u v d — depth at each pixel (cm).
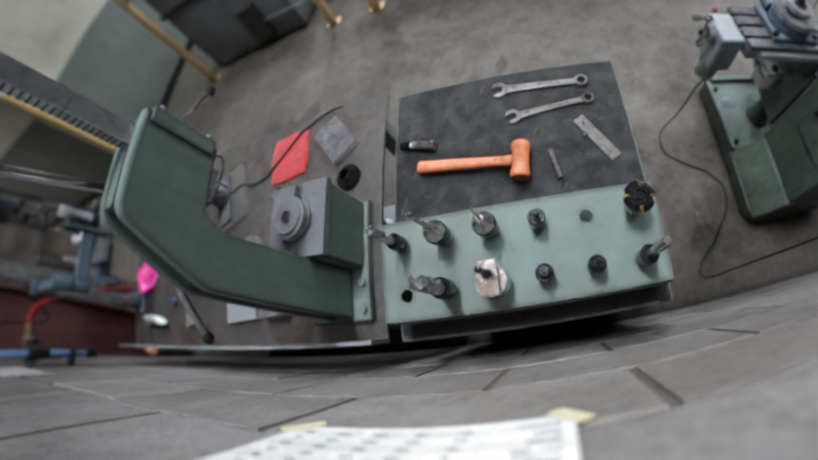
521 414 27.9
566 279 63.8
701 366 33.3
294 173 86.8
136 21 151.5
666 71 200.8
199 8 149.9
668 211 175.7
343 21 221.8
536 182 81.5
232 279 38.8
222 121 200.0
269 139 91.5
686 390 26.1
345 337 75.0
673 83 198.2
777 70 132.5
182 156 30.2
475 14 216.3
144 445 11.3
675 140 187.1
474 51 205.9
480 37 209.4
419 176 82.2
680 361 38.7
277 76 209.0
